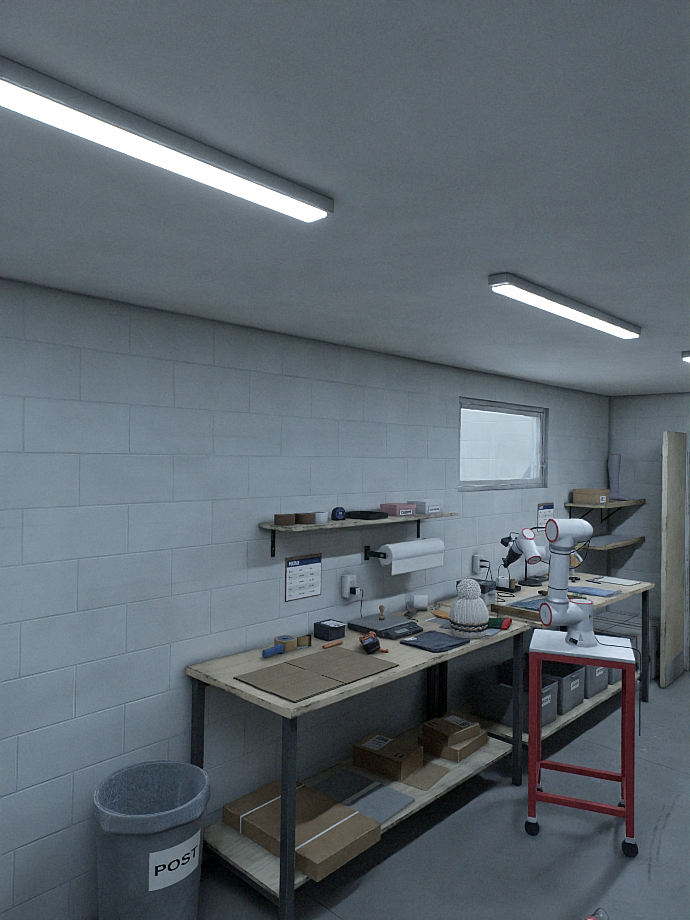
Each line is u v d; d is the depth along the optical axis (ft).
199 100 3.716
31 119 3.976
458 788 11.954
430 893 9.113
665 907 8.969
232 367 9.952
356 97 3.655
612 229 5.681
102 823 7.530
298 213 4.986
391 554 11.921
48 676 8.031
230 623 9.991
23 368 7.767
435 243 6.088
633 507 19.920
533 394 16.873
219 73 3.454
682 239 5.927
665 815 11.236
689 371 14.562
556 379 16.275
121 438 8.664
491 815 11.088
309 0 2.901
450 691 14.308
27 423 7.806
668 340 10.856
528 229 5.695
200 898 8.954
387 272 7.058
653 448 19.538
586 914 8.783
